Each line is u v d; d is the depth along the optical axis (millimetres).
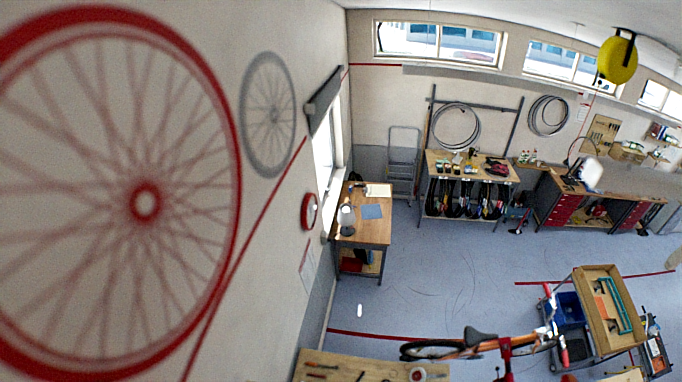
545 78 2270
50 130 209
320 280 2108
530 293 2404
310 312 1820
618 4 422
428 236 3315
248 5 667
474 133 2869
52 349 183
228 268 737
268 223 1033
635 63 715
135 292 380
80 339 239
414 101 2878
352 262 2848
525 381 1650
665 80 1446
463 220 3477
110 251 330
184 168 529
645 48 785
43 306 188
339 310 2597
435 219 3547
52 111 207
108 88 299
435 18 2167
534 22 1572
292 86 1155
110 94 306
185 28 444
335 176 2785
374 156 3541
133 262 382
